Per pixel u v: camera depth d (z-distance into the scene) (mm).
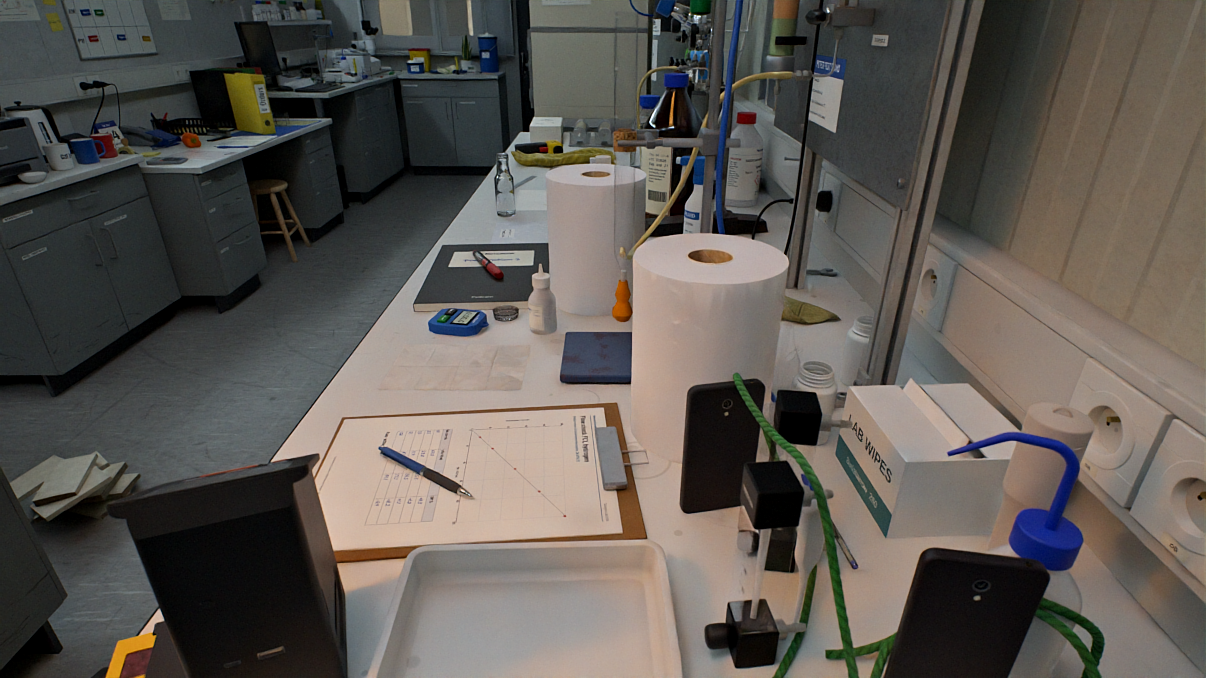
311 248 4268
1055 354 570
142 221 2984
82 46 3237
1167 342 516
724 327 604
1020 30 701
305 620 412
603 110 2969
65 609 1671
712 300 592
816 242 1321
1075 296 609
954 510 574
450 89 5831
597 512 607
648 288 622
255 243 3518
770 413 768
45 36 3034
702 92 2024
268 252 4191
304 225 4324
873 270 960
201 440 2338
